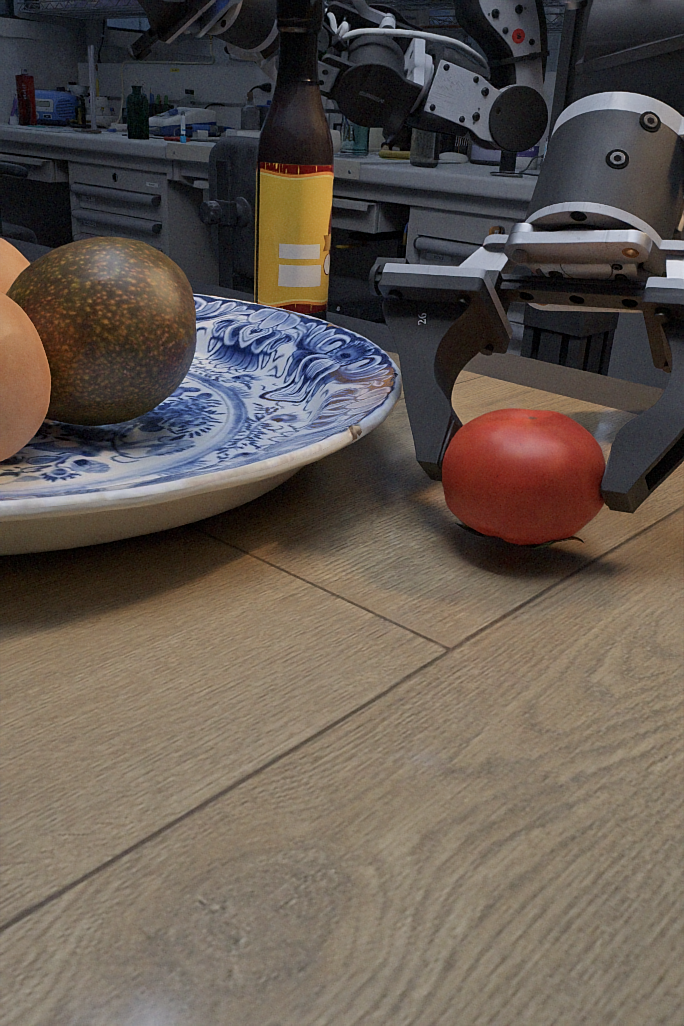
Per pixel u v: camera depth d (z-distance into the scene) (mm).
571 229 350
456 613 304
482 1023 167
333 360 464
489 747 240
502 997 172
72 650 272
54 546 309
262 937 181
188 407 441
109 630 283
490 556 344
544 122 879
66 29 3794
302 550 341
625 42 368
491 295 364
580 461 317
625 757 239
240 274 2366
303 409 442
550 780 229
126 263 363
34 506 266
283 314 529
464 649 283
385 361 438
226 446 392
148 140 2845
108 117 3667
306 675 266
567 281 360
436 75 849
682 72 363
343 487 400
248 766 228
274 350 499
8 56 3667
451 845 207
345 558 337
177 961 175
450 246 2124
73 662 266
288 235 634
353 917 187
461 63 849
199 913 186
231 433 408
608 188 341
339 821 212
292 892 192
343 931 184
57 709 245
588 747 242
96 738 235
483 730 246
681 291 319
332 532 357
